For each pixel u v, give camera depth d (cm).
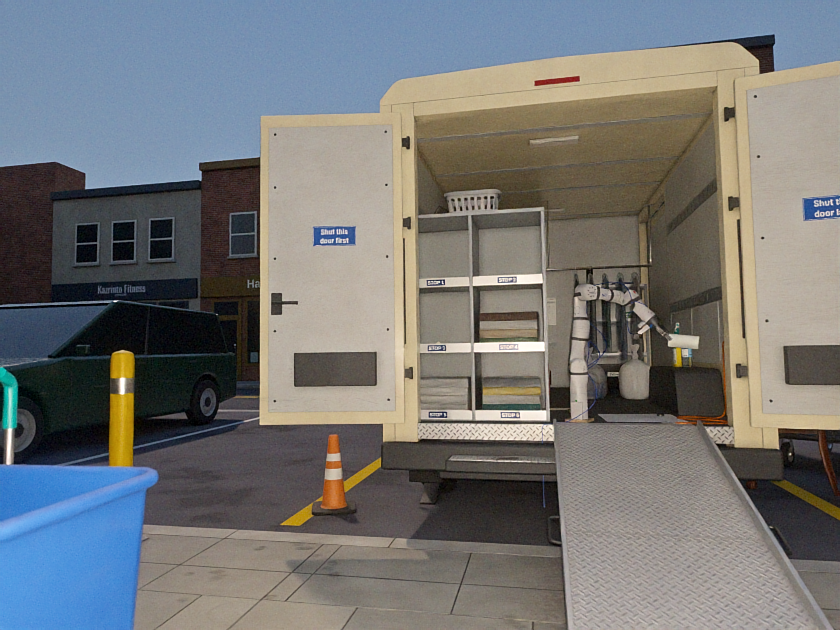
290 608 220.2
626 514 222.5
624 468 254.9
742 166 282.6
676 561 195.0
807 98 273.5
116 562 104.0
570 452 272.5
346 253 316.4
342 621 208.9
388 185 317.9
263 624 207.5
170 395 737.9
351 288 315.1
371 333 313.2
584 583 188.3
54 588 89.8
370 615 213.5
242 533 313.8
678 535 208.0
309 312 315.0
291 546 291.7
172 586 243.1
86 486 117.3
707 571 189.3
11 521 80.1
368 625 205.7
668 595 180.4
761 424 273.9
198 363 798.5
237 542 299.1
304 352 313.8
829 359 258.9
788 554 192.3
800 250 271.3
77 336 603.3
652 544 204.3
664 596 180.1
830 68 271.0
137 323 693.3
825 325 266.1
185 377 769.2
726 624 167.8
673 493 233.6
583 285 320.6
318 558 274.0
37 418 546.5
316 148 320.5
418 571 255.8
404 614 213.9
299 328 314.7
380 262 315.4
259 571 258.6
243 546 292.7
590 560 198.8
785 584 181.1
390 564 264.8
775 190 276.4
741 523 211.8
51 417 564.5
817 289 268.0
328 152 320.1
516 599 225.4
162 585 244.3
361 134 320.2
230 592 236.1
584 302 326.0
